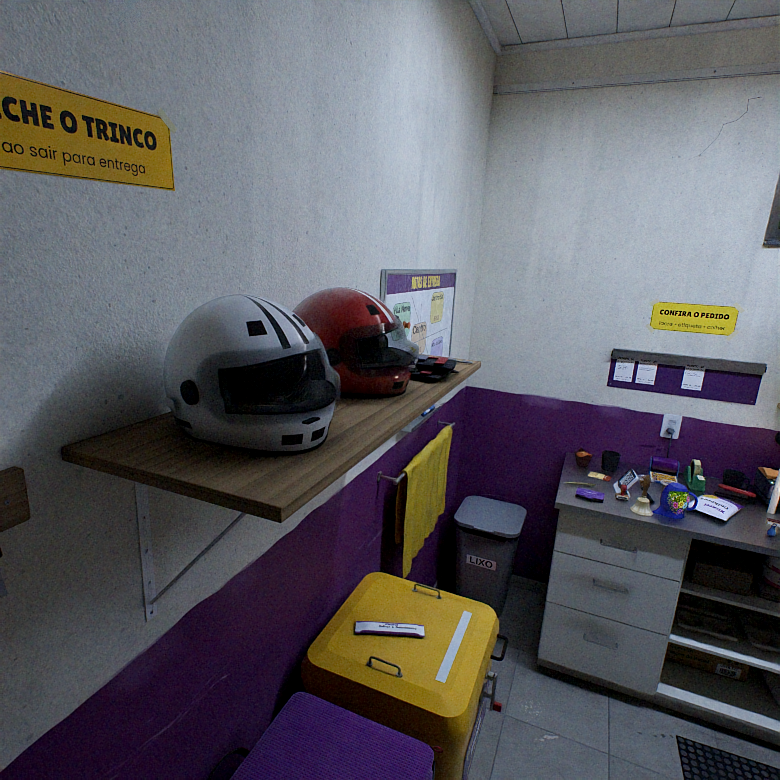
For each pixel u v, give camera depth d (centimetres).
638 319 239.3
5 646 63.9
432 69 167.8
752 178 210.9
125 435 71.6
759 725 199.2
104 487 74.0
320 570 144.5
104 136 66.0
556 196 241.8
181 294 82.1
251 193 94.2
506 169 248.0
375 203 143.0
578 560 212.2
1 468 60.3
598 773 188.2
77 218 64.4
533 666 236.8
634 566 203.5
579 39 221.9
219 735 110.1
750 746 201.8
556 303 252.3
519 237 252.4
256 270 98.8
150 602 85.0
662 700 217.8
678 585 198.3
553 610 221.6
